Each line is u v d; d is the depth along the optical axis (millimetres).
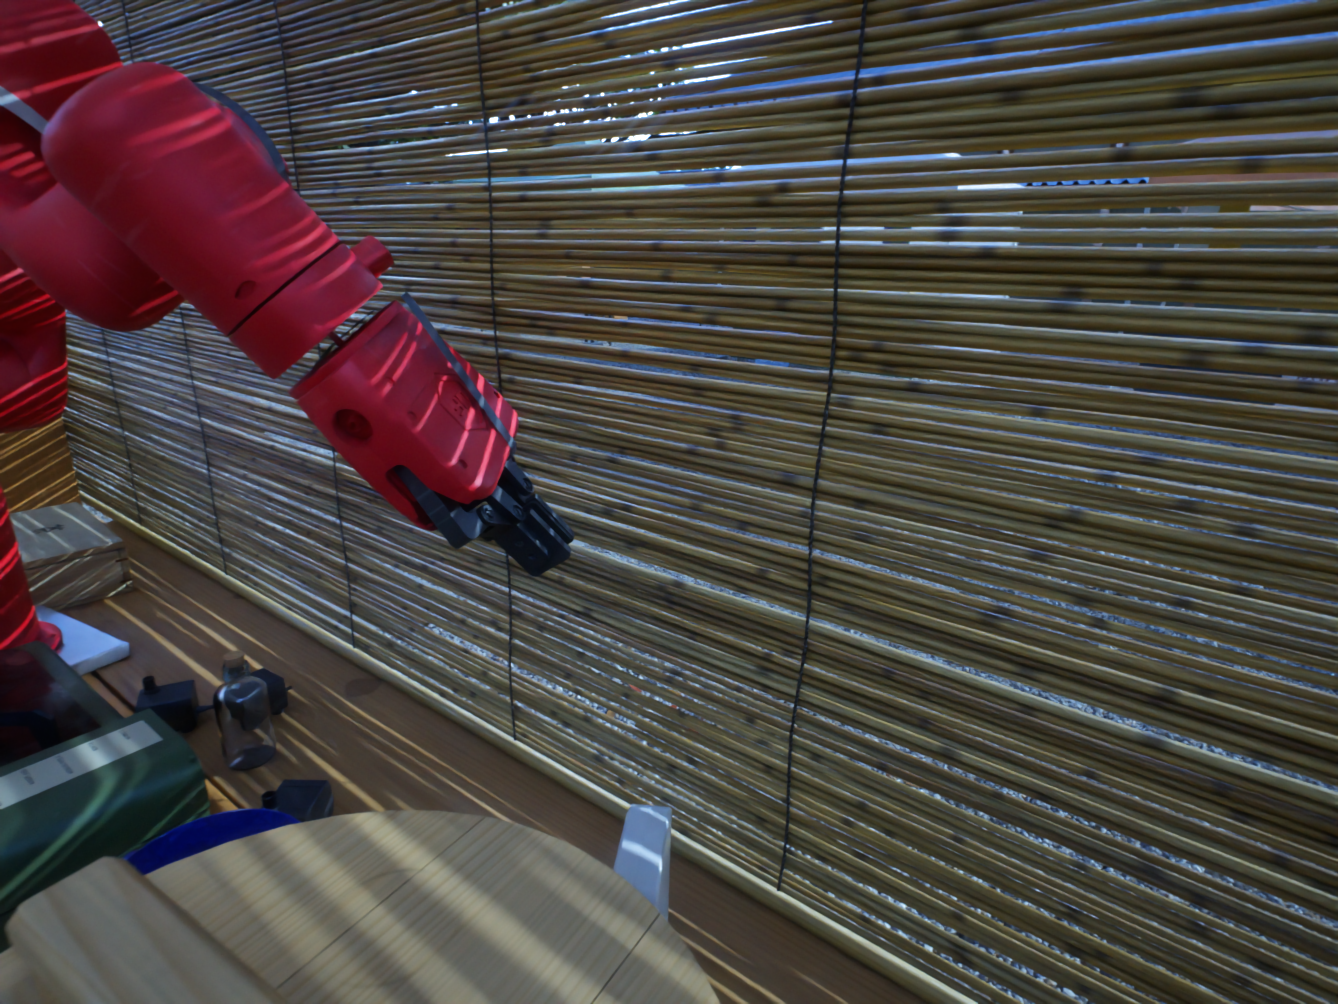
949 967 434
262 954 225
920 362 361
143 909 184
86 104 303
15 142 417
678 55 399
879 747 429
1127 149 293
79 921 181
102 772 477
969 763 397
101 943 175
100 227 369
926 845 424
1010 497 353
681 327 443
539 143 471
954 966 433
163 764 490
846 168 359
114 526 1142
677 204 420
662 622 510
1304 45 256
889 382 374
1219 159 279
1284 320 277
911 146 339
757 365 417
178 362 881
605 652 549
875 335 371
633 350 467
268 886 249
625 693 551
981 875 410
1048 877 387
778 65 368
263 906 241
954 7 316
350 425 372
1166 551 321
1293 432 284
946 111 329
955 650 387
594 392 497
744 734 489
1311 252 269
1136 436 316
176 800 492
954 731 400
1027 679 370
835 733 447
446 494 386
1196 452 303
